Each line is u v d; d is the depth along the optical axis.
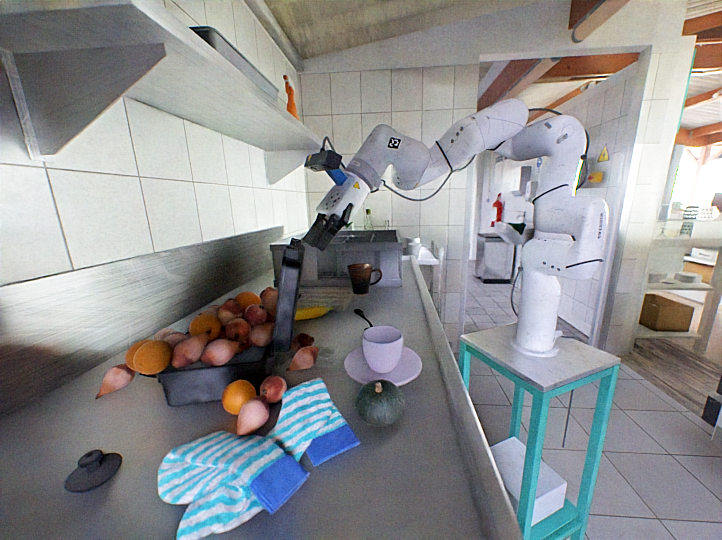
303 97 1.926
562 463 1.312
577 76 2.308
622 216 1.945
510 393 1.790
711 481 1.215
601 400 0.800
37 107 0.494
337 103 1.918
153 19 0.401
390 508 0.306
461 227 2.047
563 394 1.770
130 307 0.670
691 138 5.864
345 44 1.807
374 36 1.782
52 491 0.333
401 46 1.814
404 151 0.605
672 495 1.162
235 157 1.157
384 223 2.083
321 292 1.046
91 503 0.318
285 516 0.301
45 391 0.507
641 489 1.188
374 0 1.454
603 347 2.176
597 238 0.660
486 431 1.501
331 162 0.543
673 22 1.679
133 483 0.340
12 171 0.480
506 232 3.478
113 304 0.630
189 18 0.897
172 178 0.827
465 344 0.899
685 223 2.136
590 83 3.795
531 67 2.197
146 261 0.714
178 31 0.445
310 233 0.642
